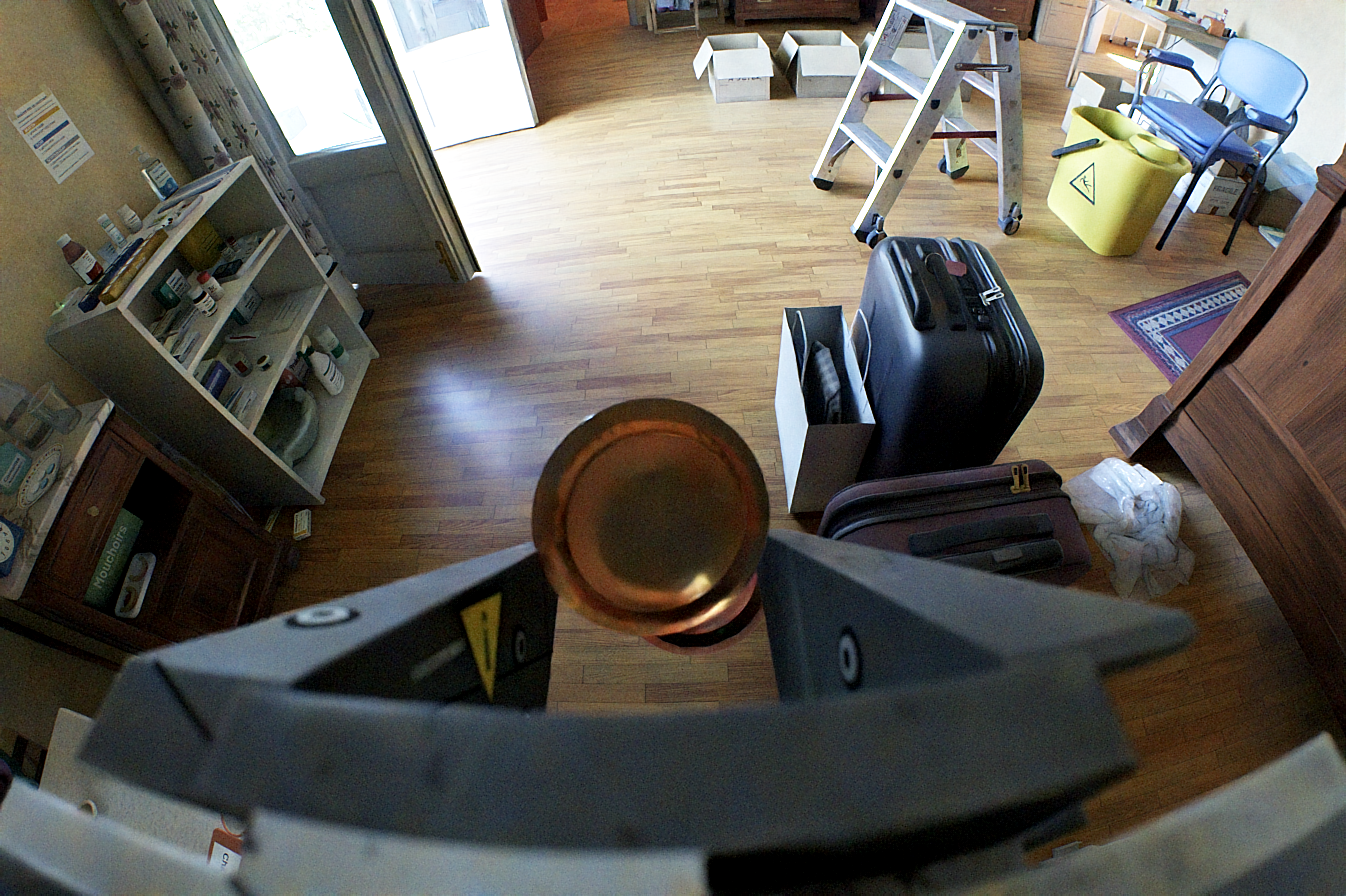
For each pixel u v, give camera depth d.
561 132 2.589
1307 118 1.398
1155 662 0.853
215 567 1.024
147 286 1.091
